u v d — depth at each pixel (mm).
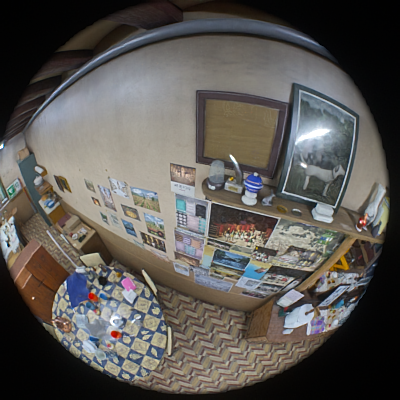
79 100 751
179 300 1902
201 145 642
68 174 1422
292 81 352
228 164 646
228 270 1145
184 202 897
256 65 375
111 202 1258
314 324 688
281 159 551
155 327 1033
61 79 671
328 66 215
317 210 439
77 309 979
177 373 884
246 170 628
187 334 1448
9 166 1790
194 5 234
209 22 257
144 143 772
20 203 2445
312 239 676
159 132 702
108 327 927
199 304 1852
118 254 2114
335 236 589
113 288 1328
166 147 737
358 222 356
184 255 1252
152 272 1903
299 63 287
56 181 1779
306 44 182
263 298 1277
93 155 1009
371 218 307
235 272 1128
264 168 592
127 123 736
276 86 395
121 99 658
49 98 740
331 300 761
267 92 426
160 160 796
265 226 766
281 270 918
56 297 982
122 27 358
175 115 623
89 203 1525
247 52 352
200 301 1893
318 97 324
